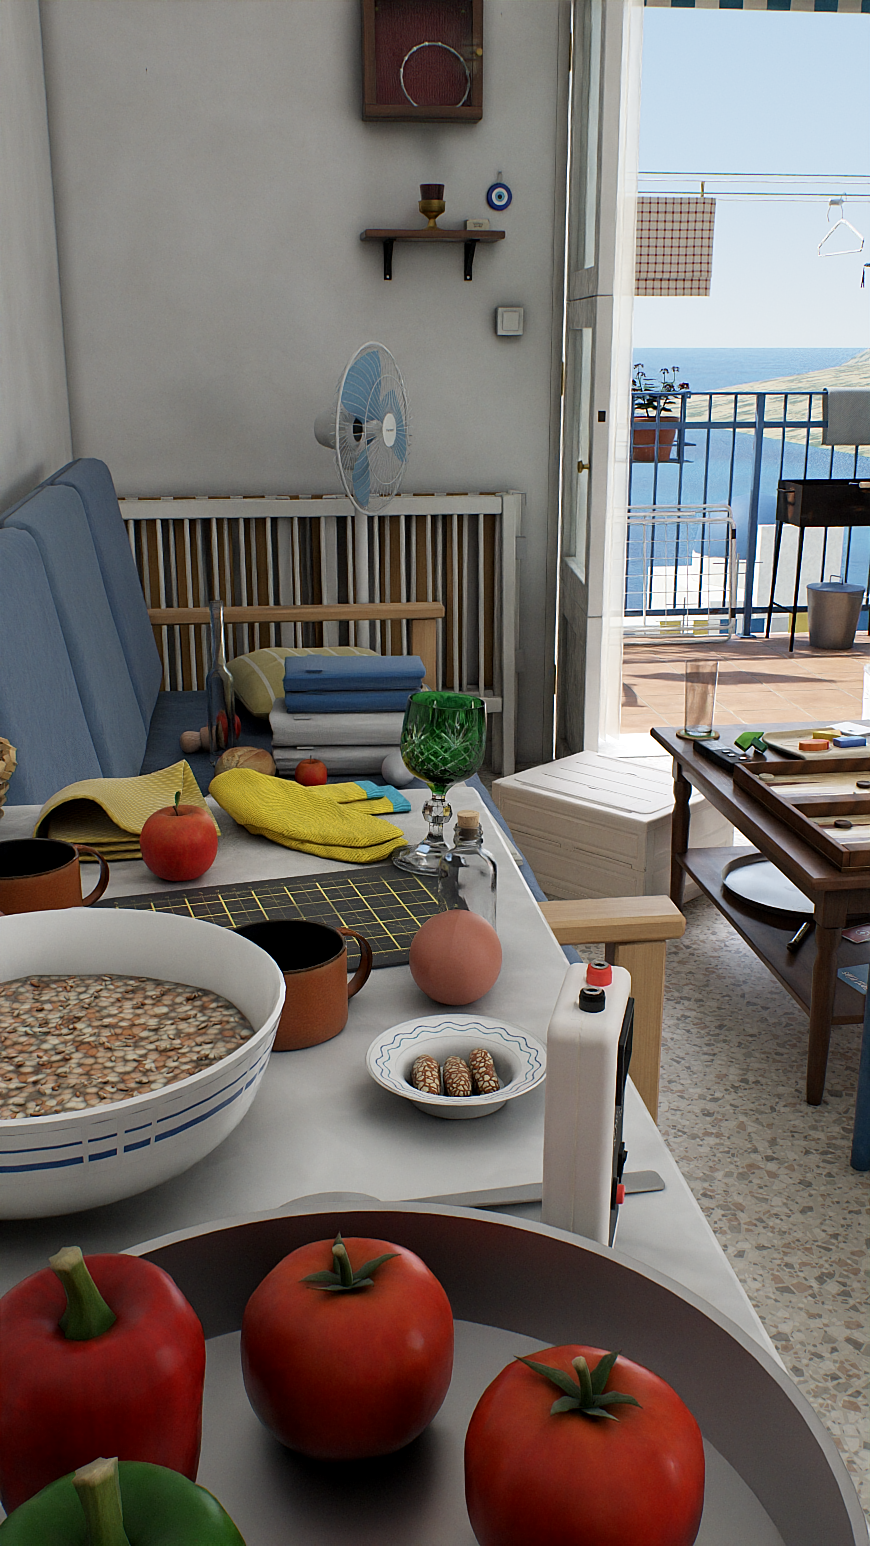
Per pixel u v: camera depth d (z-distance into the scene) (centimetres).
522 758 424.5
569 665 398.8
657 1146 75.3
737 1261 195.2
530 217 380.2
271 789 122.3
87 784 121.5
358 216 374.2
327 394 386.3
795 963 249.9
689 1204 70.2
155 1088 70.0
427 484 397.0
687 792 299.2
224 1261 60.1
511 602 393.6
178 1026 76.1
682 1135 226.0
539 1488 45.4
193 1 354.4
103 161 362.2
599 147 322.6
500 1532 46.1
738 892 281.1
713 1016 265.6
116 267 369.8
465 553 393.7
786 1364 175.6
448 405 391.5
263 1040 68.3
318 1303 52.4
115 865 115.3
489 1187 71.6
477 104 362.1
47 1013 77.6
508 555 390.6
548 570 408.9
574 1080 59.5
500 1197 69.7
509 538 389.7
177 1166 66.1
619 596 427.0
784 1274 192.4
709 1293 63.7
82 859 115.3
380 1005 91.2
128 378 378.2
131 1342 46.0
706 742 283.0
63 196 363.3
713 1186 212.4
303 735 265.8
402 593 389.7
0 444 266.9
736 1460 53.4
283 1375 51.3
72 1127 61.1
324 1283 53.9
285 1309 52.5
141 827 116.6
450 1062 80.5
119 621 275.1
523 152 375.2
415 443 393.3
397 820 126.1
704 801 316.3
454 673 396.7
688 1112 232.7
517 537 394.2
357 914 104.7
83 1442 44.8
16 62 307.4
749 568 593.5
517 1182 72.1
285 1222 60.8
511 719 400.8
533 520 404.1
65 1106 68.0
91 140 360.4
